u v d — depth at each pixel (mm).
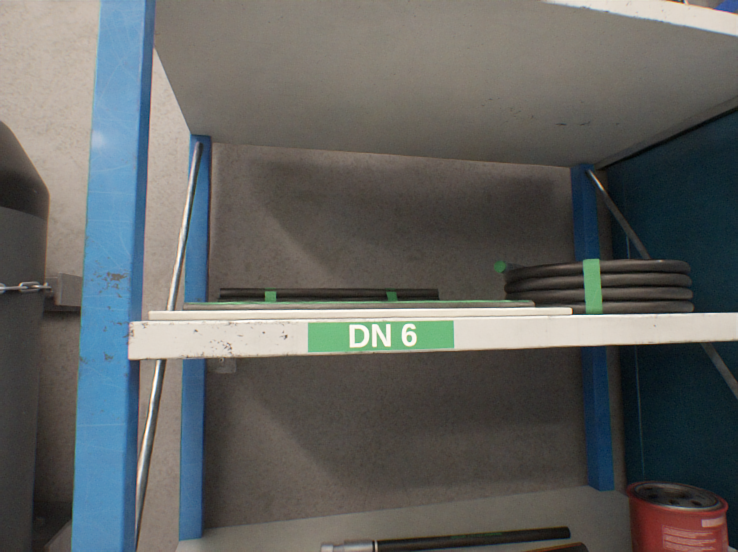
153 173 697
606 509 675
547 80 517
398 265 770
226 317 319
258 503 681
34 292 498
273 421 698
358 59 471
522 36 434
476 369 782
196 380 624
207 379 683
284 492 691
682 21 419
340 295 602
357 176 770
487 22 413
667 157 729
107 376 280
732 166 624
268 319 327
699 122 661
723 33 430
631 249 801
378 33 428
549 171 857
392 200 780
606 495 728
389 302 378
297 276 730
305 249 737
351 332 317
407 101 566
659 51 460
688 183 691
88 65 691
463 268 796
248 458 684
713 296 650
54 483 624
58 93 677
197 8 389
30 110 666
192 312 315
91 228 286
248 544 587
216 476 672
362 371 737
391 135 672
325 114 599
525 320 349
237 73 495
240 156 729
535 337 350
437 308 381
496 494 767
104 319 283
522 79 515
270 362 706
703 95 554
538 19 409
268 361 706
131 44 304
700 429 666
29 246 488
